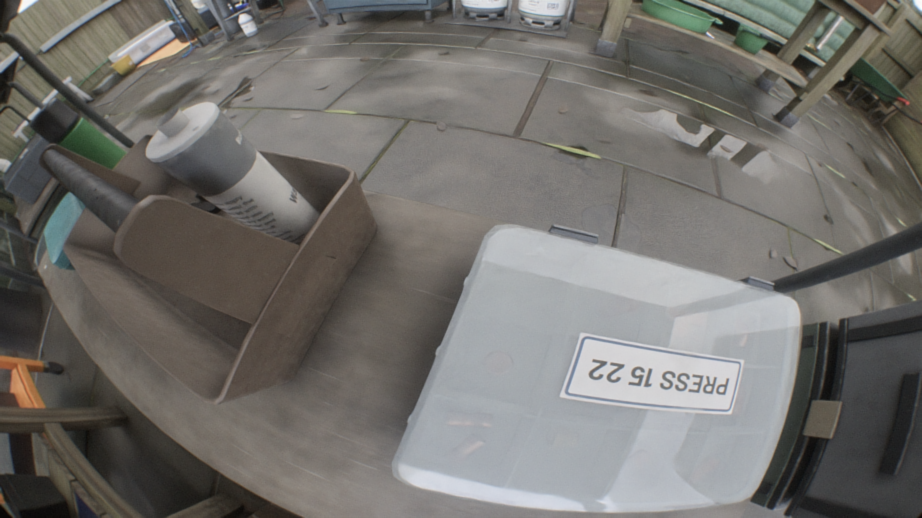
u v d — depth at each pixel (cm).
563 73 91.8
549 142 75.6
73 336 51.4
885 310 17.9
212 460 20.3
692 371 18.6
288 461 21.4
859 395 16.5
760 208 67.1
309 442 22.5
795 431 24.1
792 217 65.9
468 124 78.9
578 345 20.0
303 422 23.4
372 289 29.2
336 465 21.5
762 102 94.4
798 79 67.6
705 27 71.8
